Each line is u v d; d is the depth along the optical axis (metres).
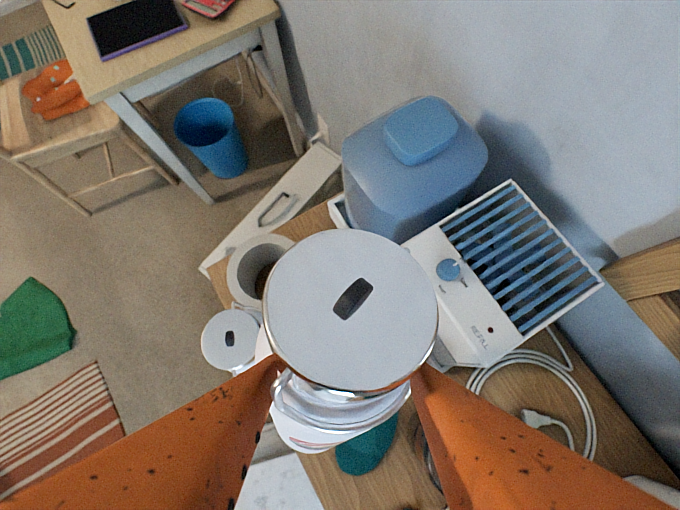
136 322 1.440
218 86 1.832
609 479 0.064
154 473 0.064
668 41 0.266
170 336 1.417
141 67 0.907
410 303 0.113
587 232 0.433
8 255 1.558
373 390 0.096
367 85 0.763
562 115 0.379
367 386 0.096
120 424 1.310
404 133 0.366
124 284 1.495
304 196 0.995
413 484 0.509
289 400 0.134
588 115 0.353
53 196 1.649
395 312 0.110
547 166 0.434
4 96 1.266
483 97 0.470
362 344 0.103
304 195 0.996
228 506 0.078
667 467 0.505
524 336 0.352
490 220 0.489
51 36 1.979
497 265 0.375
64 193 1.425
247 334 0.331
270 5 0.965
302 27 0.926
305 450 0.256
